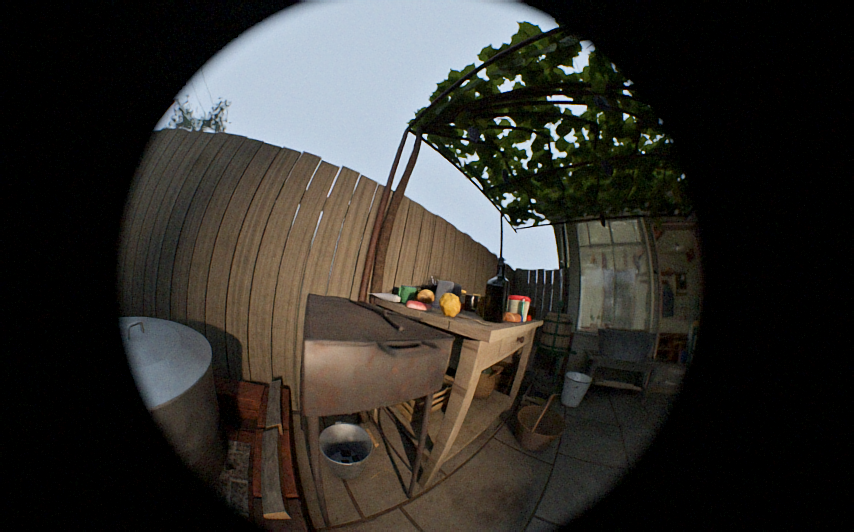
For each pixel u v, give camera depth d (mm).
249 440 214
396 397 233
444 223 1188
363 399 198
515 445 463
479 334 313
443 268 1178
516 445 461
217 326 368
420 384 265
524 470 275
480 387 756
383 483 288
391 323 332
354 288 792
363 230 815
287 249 592
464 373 353
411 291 753
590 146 502
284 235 580
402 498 223
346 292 766
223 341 379
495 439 550
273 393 383
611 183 607
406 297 747
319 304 377
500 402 707
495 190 1556
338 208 728
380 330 275
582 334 1171
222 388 262
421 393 267
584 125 376
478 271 1483
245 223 458
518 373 783
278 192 539
